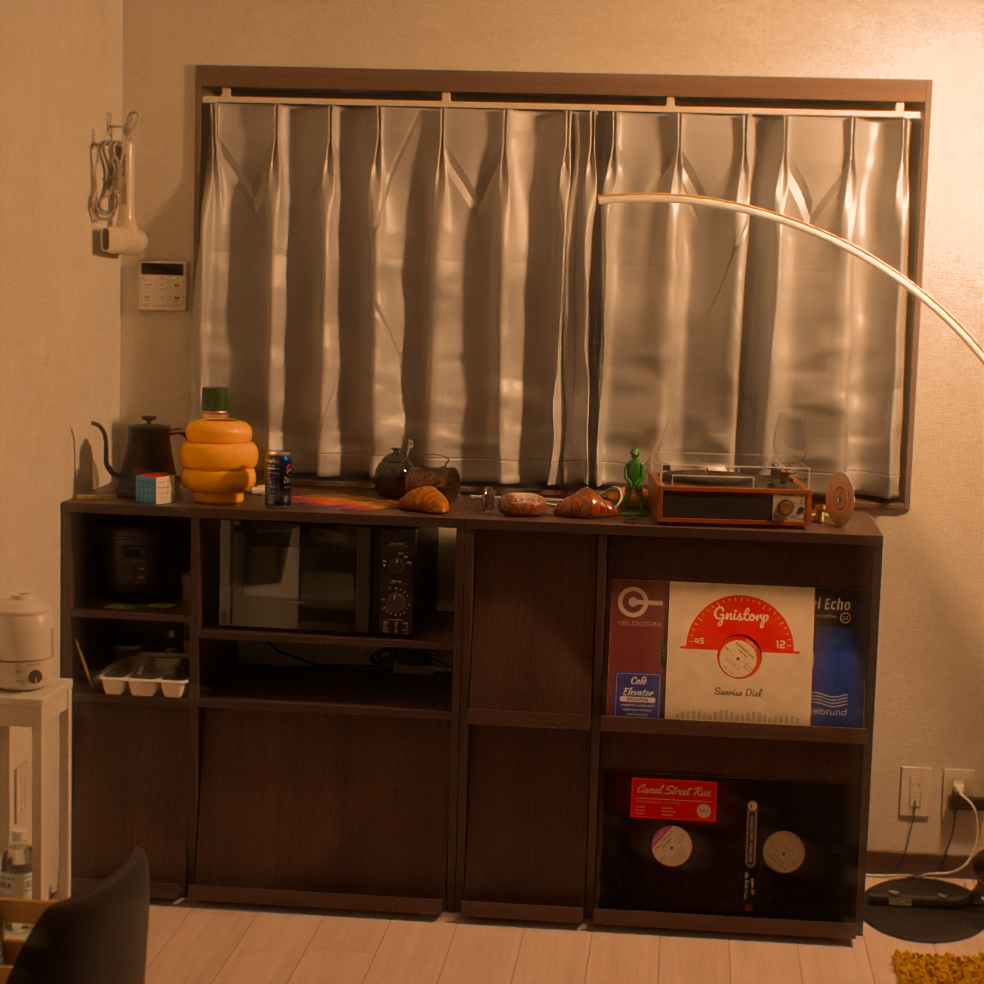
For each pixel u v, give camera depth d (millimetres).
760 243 4900
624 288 4923
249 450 4636
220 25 4918
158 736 4685
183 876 4661
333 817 4638
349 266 4984
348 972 4221
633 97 4897
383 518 4528
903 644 4932
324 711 4596
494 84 4862
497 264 4942
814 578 4497
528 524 4499
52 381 4506
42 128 4367
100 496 4660
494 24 4855
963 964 4304
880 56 4778
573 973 4252
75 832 4690
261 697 4655
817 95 4792
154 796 4678
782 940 4493
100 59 4769
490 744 4615
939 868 4977
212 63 4931
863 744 4503
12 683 4022
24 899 3891
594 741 4544
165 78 4946
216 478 4604
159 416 5044
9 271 4193
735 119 4838
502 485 5022
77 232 4645
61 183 4513
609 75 4833
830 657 4480
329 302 4942
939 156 4791
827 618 4485
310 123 4967
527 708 4537
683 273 4905
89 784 4693
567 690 4532
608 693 4514
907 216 4797
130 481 4688
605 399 4951
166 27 4931
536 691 4538
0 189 4118
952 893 4834
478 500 4836
